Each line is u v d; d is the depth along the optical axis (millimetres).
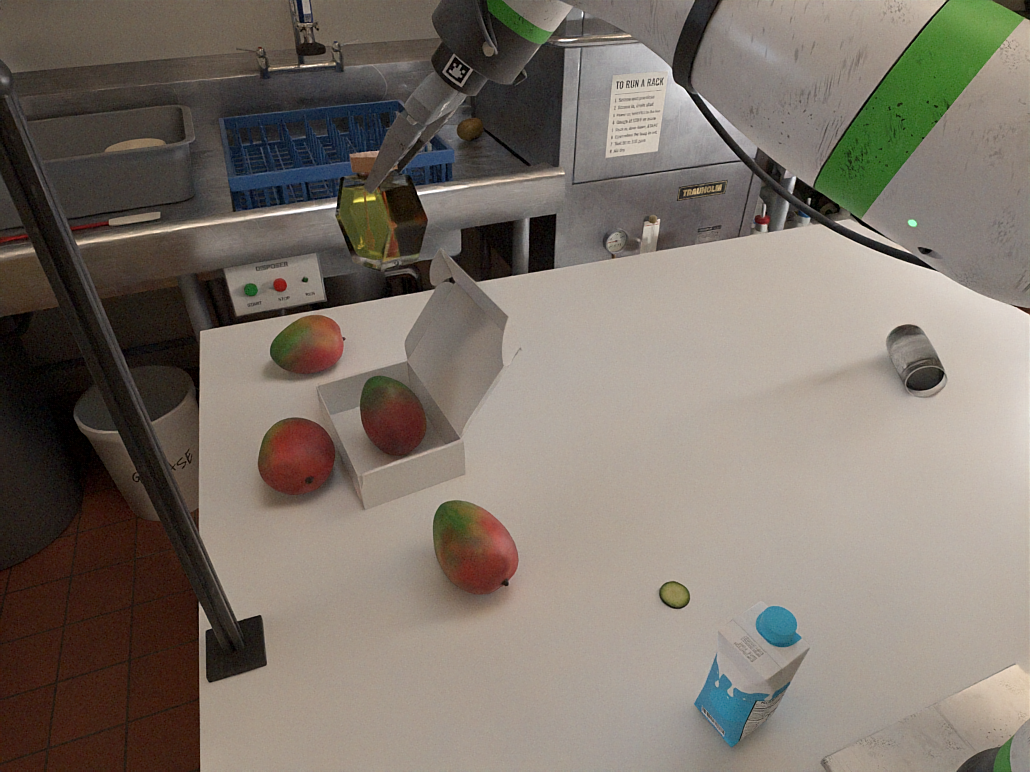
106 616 1615
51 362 2051
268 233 1330
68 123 1613
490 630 730
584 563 804
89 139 1646
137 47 1679
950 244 341
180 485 1817
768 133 378
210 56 1748
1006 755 526
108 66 1671
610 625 736
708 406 1049
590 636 725
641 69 1503
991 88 303
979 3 317
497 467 937
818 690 674
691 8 368
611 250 1756
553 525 852
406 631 728
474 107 2011
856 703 662
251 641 703
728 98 386
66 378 2099
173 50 1713
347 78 1867
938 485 910
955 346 1193
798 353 1171
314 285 1444
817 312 1286
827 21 330
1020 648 709
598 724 647
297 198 1937
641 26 408
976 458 954
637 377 1111
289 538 832
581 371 1124
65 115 1657
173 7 1660
